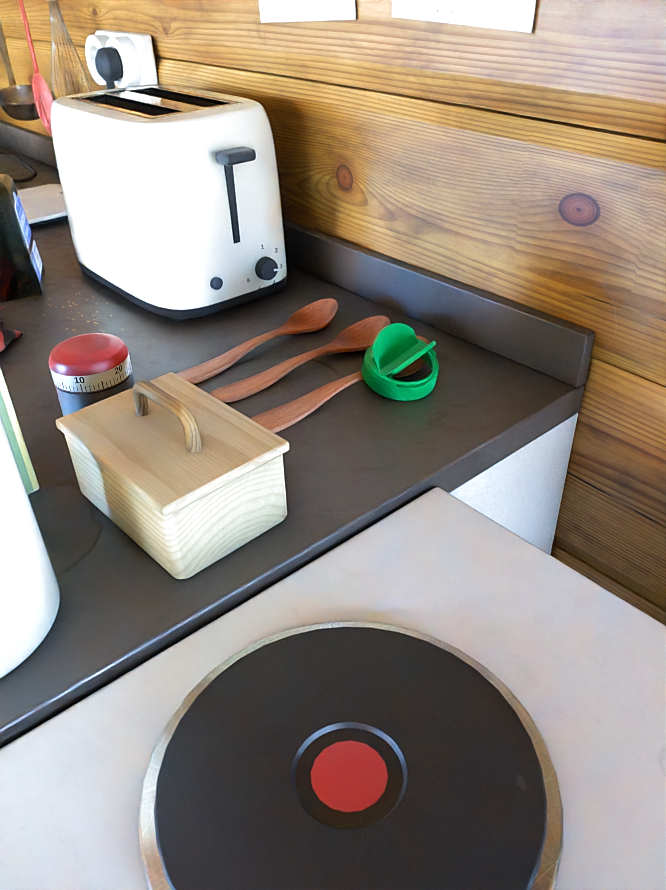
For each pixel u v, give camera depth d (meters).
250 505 0.461
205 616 0.433
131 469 0.440
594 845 0.318
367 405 0.614
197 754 0.352
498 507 0.628
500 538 0.485
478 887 0.298
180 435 0.469
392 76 0.671
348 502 0.508
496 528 0.494
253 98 0.834
